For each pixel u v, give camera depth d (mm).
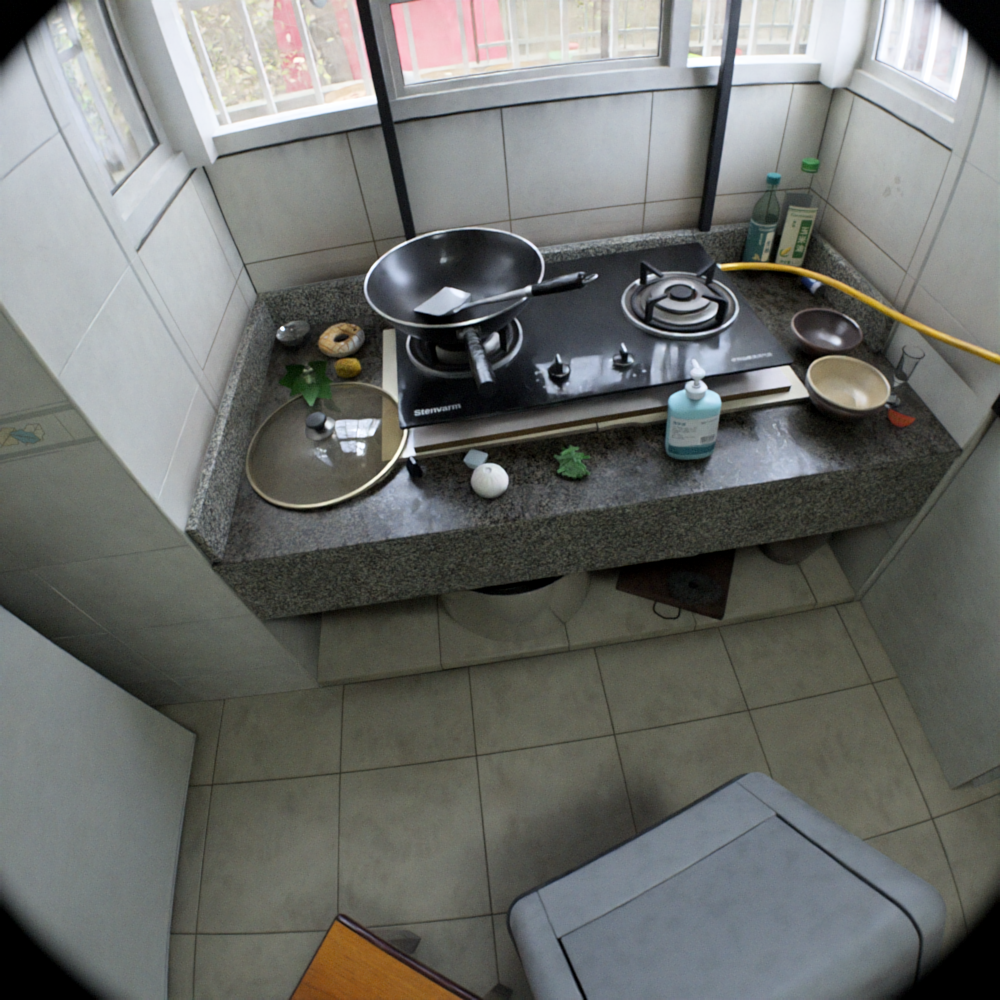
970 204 864
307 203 1240
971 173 842
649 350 1086
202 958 1056
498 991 908
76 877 831
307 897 1134
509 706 1371
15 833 730
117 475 793
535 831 1188
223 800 1277
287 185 1203
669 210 1352
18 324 593
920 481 1054
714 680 1361
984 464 970
